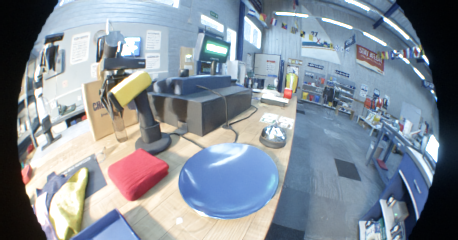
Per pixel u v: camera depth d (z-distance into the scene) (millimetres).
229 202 188
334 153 1889
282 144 345
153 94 447
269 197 182
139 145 286
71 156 195
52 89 435
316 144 2188
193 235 134
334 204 967
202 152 287
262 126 482
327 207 958
